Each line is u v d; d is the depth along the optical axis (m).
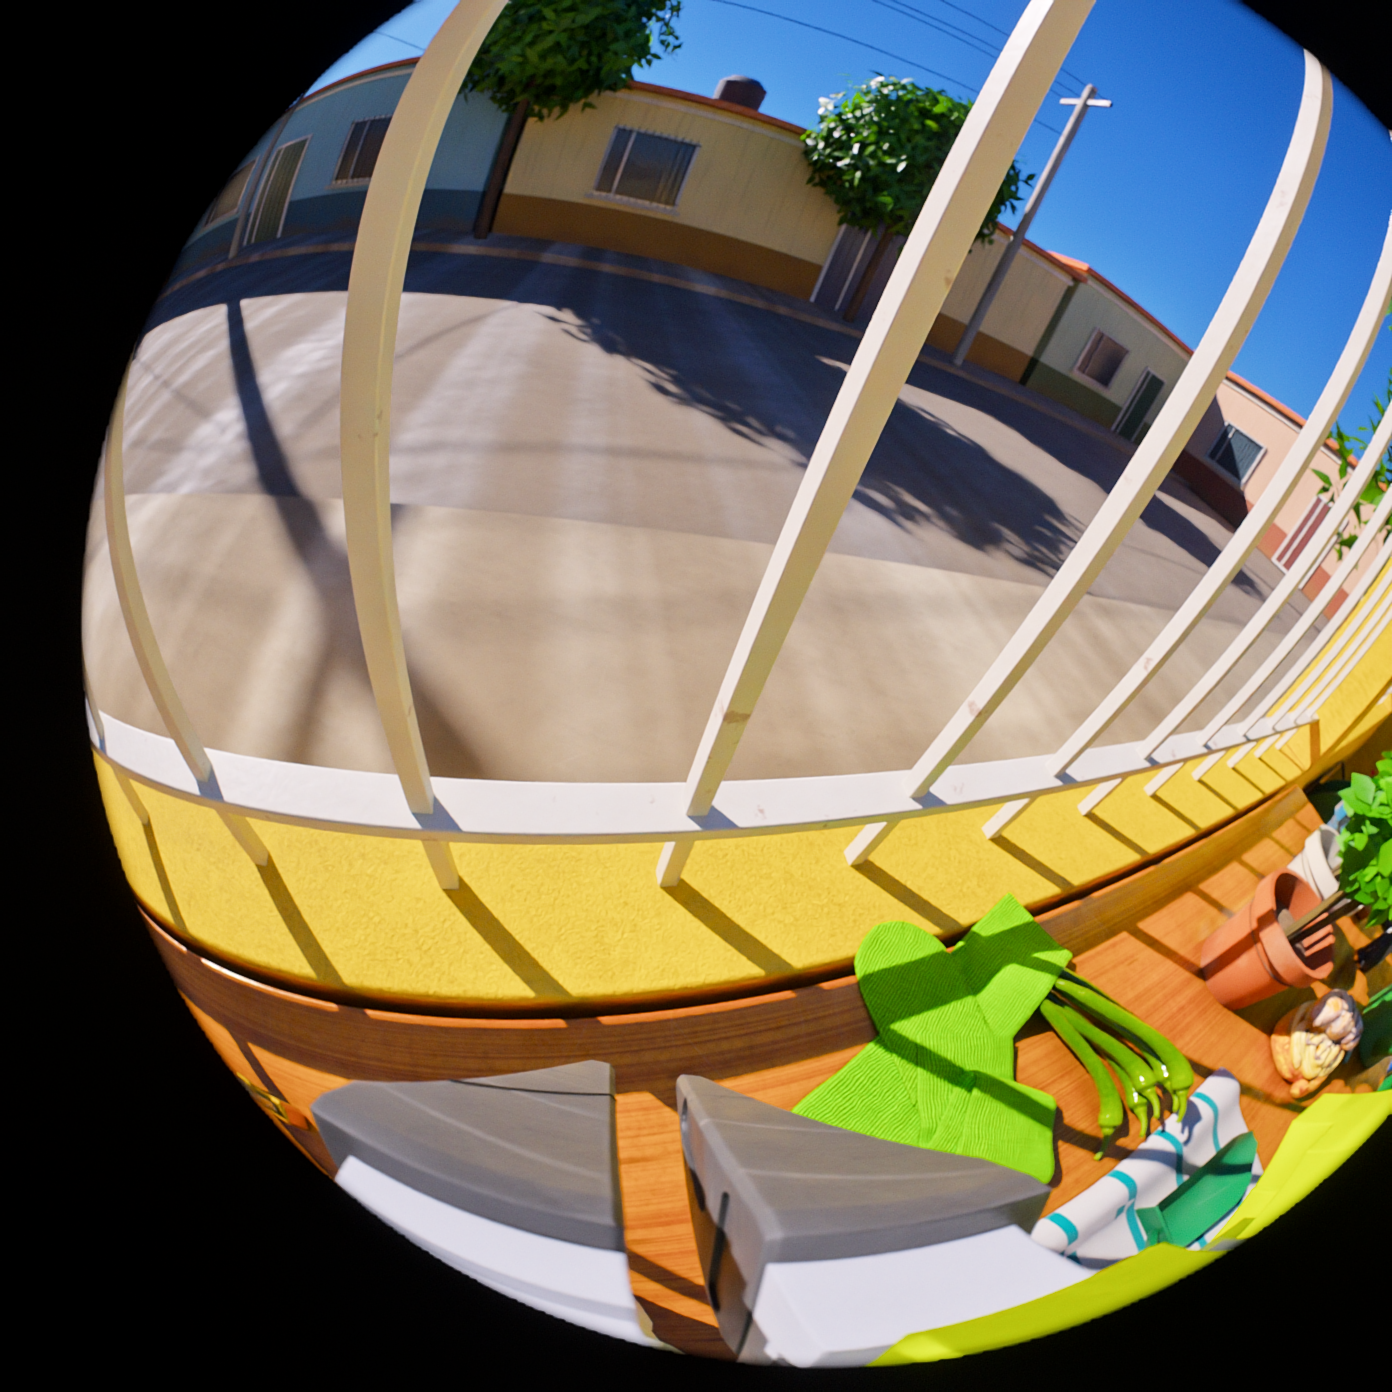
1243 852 0.569
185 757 0.132
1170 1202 0.189
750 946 0.316
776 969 0.310
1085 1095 0.285
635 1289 0.112
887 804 0.327
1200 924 0.451
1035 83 0.094
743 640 0.212
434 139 0.071
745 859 0.364
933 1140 0.234
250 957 0.150
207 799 0.142
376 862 0.247
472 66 3.895
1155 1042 0.277
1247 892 0.512
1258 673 0.482
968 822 0.463
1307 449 0.240
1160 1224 0.164
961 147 0.111
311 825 0.178
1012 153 0.109
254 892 0.181
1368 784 0.312
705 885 0.337
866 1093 0.258
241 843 0.179
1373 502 3.416
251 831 0.187
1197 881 0.501
